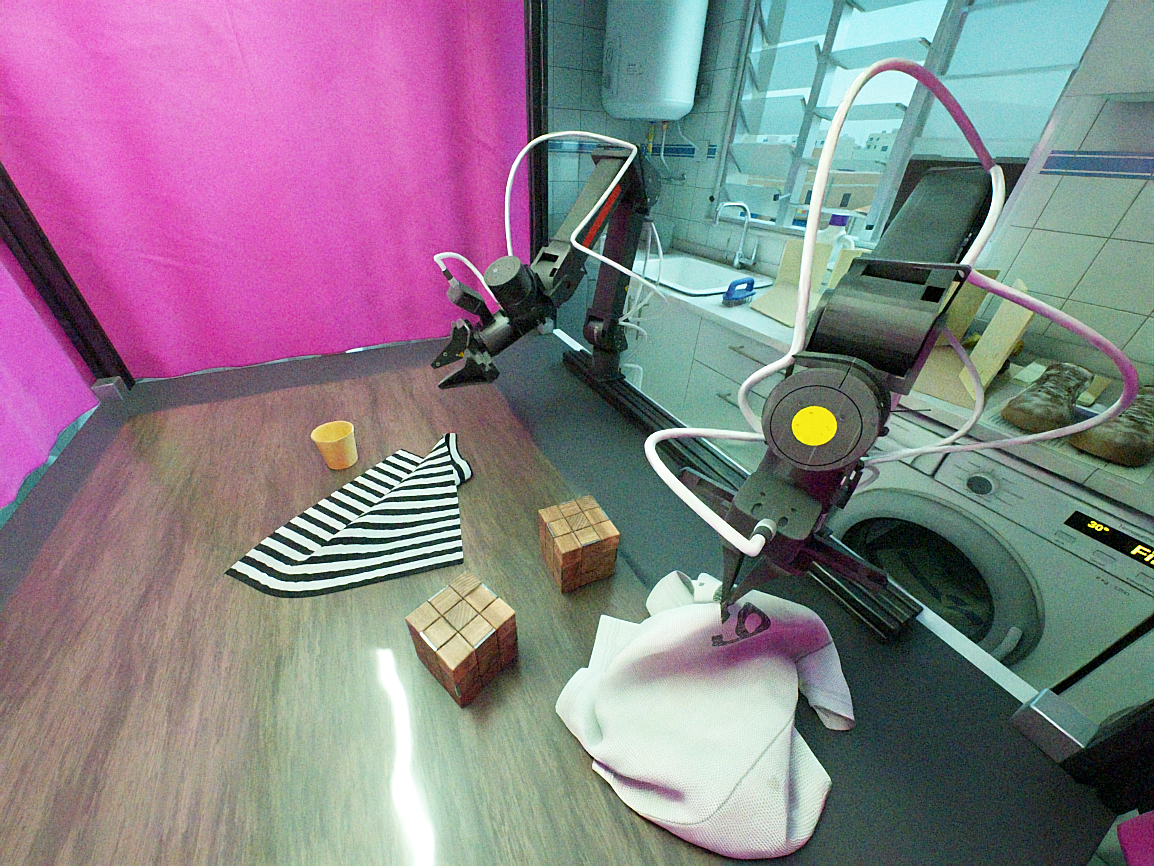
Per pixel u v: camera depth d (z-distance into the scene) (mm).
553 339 1201
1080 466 742
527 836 331
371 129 898
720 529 228
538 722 398
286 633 462
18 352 704
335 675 427
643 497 663
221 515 603
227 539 567
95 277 821
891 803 355
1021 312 857
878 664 454
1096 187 1026
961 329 1194
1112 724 364
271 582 513
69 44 675
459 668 370
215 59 750
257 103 795
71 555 538
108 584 505
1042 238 1125
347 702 407
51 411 748
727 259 1965
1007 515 882
